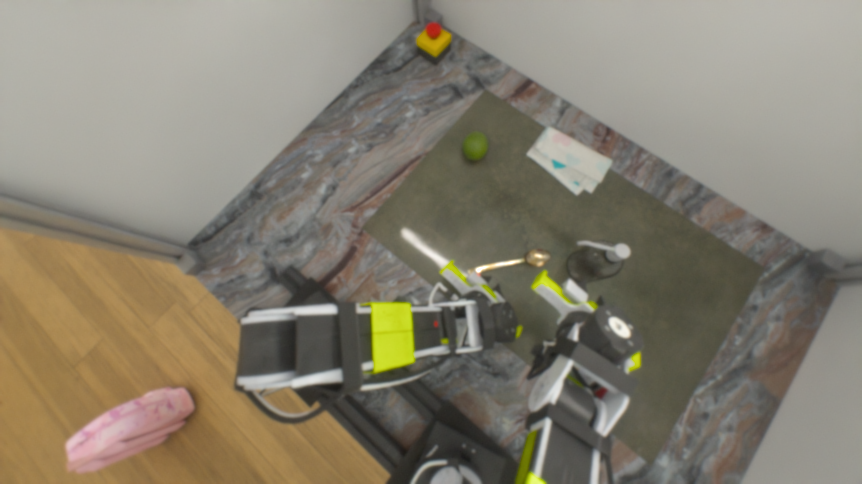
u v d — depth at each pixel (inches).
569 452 12.87
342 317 12.11
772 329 27.66
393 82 35.81
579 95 32.71
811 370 25.86
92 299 60.03
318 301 27.34
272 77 27.82
